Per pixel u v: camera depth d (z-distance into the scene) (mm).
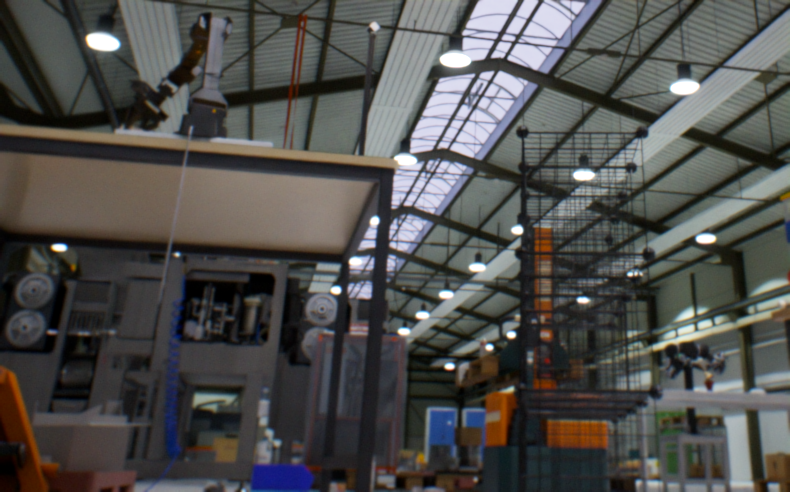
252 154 2282
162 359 5942
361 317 10194
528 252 2568
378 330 2184
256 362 6069
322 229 2988
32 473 3122
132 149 2225
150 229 3023
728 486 7650
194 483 10440
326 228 2975
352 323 9152
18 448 3054
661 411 28380
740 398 7214
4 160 2355
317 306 10164
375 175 2345
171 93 2861
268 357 6099
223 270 6313
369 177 2339
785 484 8650
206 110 2482
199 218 2879
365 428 2086
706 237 28159
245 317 6288
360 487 2032
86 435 3504
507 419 6726
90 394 9453
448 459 13775
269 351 6117
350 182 2491
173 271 6187
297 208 2750
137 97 2808
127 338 6007
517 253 2552
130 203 2725
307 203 2696
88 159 2337
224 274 6304
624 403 2802
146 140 2233
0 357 8975
